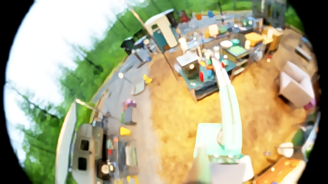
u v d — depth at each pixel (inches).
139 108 101.86
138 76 157.62
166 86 96.58
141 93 117.47
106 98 224.87
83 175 28.32
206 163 4.72
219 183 5.99
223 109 14.06
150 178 44.98
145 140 71.46
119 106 137.41
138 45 330.49
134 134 82.82
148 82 123.19
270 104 22.12
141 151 66.17
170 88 91.32
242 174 4.40
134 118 87.79
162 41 169.23
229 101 13.22
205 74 43.26
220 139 13.32
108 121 135.99
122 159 70.17
